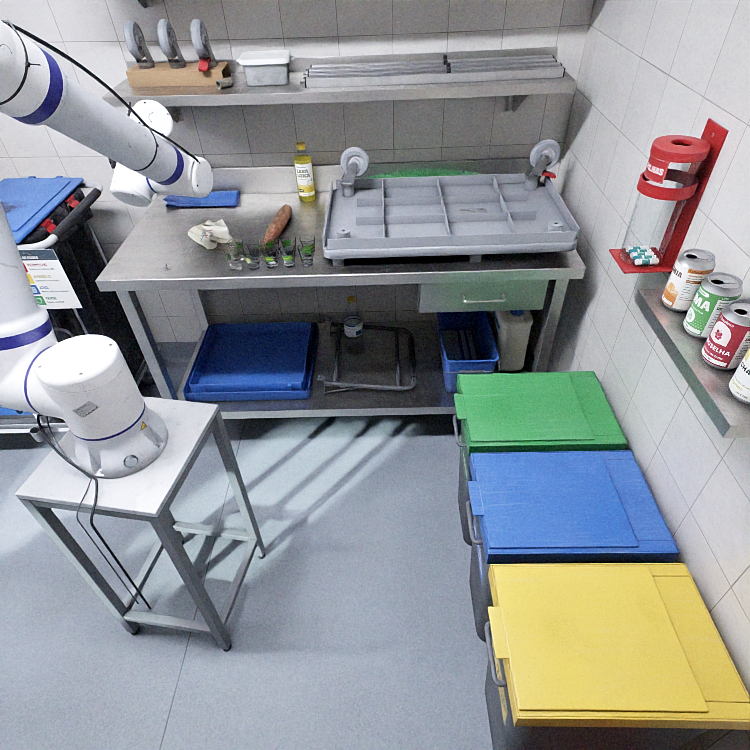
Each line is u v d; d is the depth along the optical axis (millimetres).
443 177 1918
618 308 1558
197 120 1938
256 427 2334
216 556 1881
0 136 1983
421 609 1719
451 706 1518
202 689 1572
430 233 1672
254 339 2391
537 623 1093
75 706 1555
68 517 2024
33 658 1657
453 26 1749
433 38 1771
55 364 1080
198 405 1384
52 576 1851
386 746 1454
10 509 2062
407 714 1506
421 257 1690
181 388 2184
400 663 1603
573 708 983
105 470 1197
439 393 2113
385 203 1824
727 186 1067
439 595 1751
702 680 1020
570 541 1226
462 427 1714
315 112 1919
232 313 2507
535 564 1196
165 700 1555
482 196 1809
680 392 1246
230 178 2054
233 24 1746
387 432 2287
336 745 1459
